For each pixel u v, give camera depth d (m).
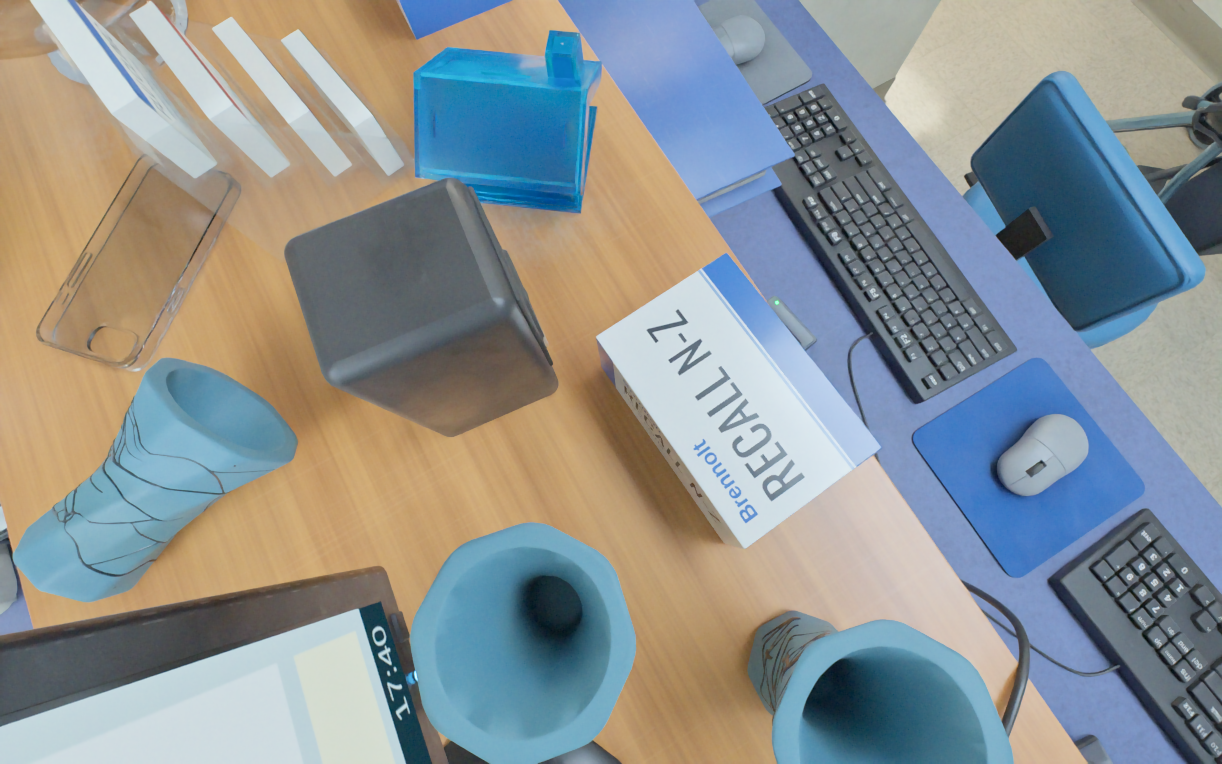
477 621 0.240
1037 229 0.775
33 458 0.353
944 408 0.667
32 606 0.331
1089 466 0.644
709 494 0.282
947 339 0.664
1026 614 0.609
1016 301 0.700
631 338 0.303
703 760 0.307
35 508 0.345
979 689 0.206
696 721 0.312
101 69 0.262
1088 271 0.742
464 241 0.222
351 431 0.355
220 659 0.144
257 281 0.382
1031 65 1.863
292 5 0.441
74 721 0.106
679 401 0.294
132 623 0.127
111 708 0.113
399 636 0.242
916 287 0.684
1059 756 0.305
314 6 0.440
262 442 0.340
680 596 0.328
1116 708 0.586
